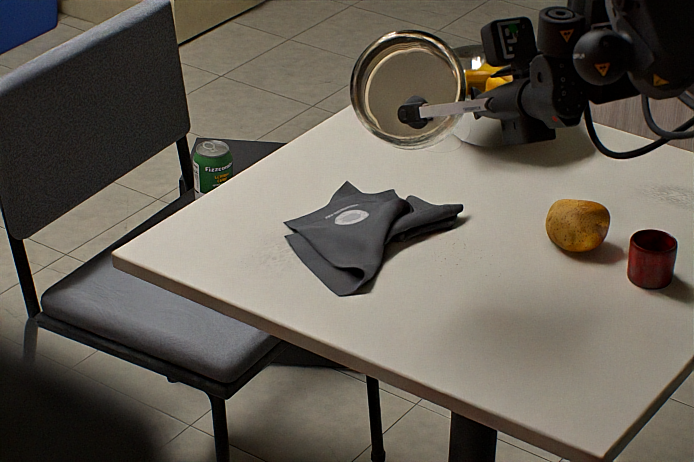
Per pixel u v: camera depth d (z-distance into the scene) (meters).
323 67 4.310
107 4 4.475
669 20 1.341
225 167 2.617
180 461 0.108
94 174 2.530
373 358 1.866
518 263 2.054
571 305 1.970
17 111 2.356
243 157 2.996
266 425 2.949
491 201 2.192
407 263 2.049
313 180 2.236
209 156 2.603
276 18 4.594
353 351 1.878
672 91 1.375
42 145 2.415
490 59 1.698
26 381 0.112
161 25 2.617
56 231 3.541
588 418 1.773
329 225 2.109
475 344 1.894
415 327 1.923
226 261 2.046
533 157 2.306
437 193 2.209
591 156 2.311
